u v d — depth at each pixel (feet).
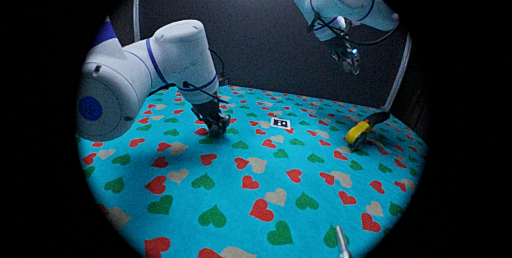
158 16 3.167
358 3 0.990
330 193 1.179
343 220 0.971
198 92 1.146
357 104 3.388
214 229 0.861
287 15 2.850
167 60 0.906
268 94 3.336
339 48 1.622
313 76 3.284
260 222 0.933
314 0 1.235
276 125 2.108
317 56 3.096
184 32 0.849
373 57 2.907
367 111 3.093
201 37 0.947
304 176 1.327
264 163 1.424
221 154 1.470
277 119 2.279
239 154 1.498
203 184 1.145
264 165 1.400
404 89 5.834
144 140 1.510
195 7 3.003
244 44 3.210
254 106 2.639
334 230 0.892
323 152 1.667
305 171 1.383
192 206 0.974
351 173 1.402
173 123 1.870
